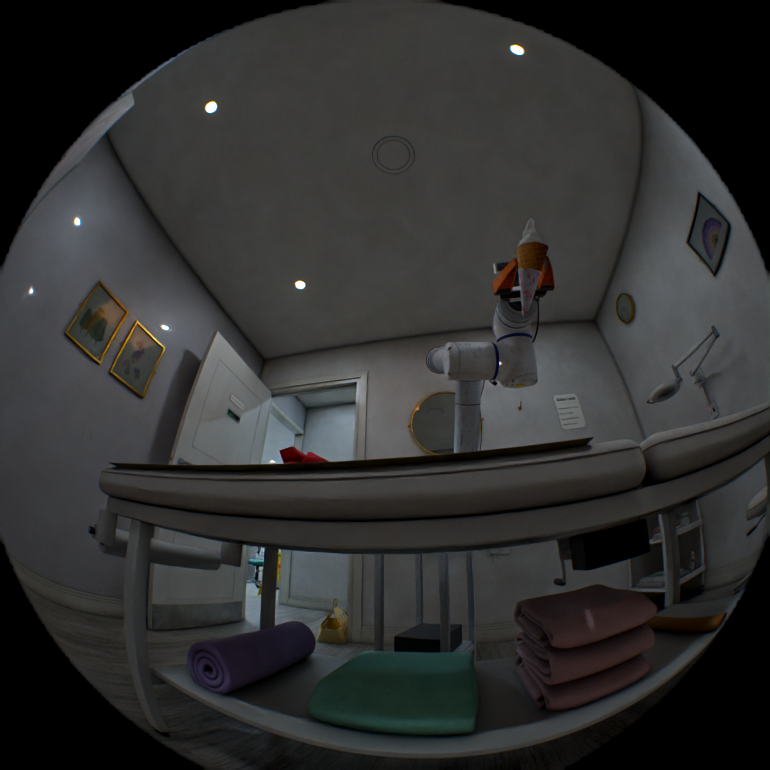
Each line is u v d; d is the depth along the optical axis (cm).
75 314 97.0
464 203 158.1
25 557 41.7
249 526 41.4
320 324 256.7
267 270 202.9
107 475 50.1
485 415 217.3
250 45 54.8
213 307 220.6
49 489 75.3
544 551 161.3
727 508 77.6
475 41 60.4
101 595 86.8
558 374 219.8
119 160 94.1
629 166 106.1
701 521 95.9
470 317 247.6
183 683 32.2
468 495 34.9
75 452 96.7
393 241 185.5
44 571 53.2
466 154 129.3
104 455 116.0
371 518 38.5
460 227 173.8
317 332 265.7
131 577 39.6
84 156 54.3
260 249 186.1
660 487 30.4
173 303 175.5
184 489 43.7
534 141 114.1
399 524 37.6
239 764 21.1
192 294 194.9
